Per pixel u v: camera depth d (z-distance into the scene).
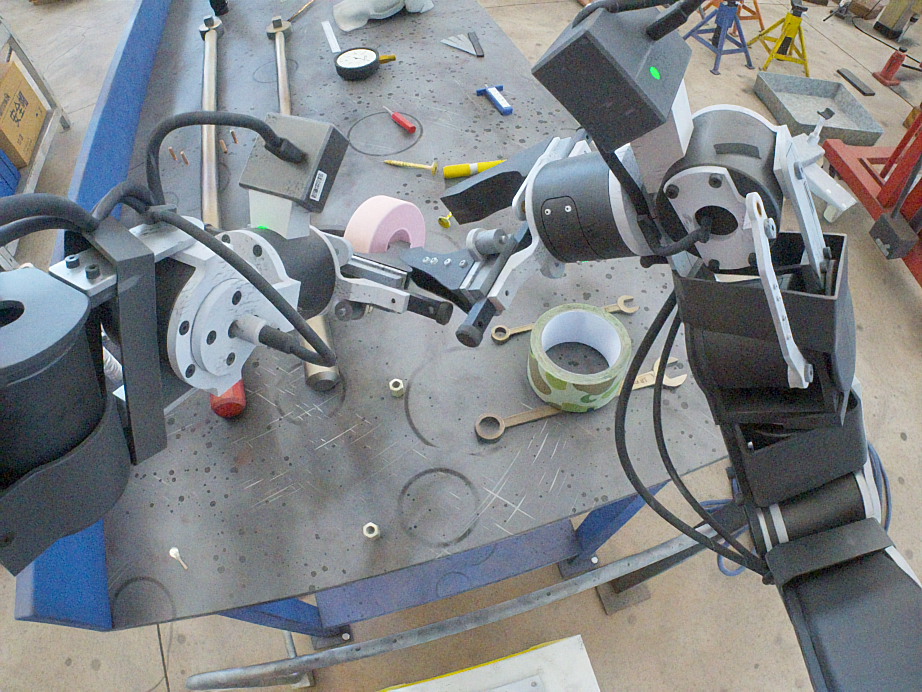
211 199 0.704
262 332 0.214
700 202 0.212
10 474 0.141
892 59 2.498
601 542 1.092
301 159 0.253
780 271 0.253
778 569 0.258
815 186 1.820
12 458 0.138
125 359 0.180
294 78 0.917
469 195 0.359
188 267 0.197
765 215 0.203
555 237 0.271
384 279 0.306
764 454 0.253
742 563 0.296
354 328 0.626
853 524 0.261
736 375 0.254
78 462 0.153
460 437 0.556
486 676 0.750
